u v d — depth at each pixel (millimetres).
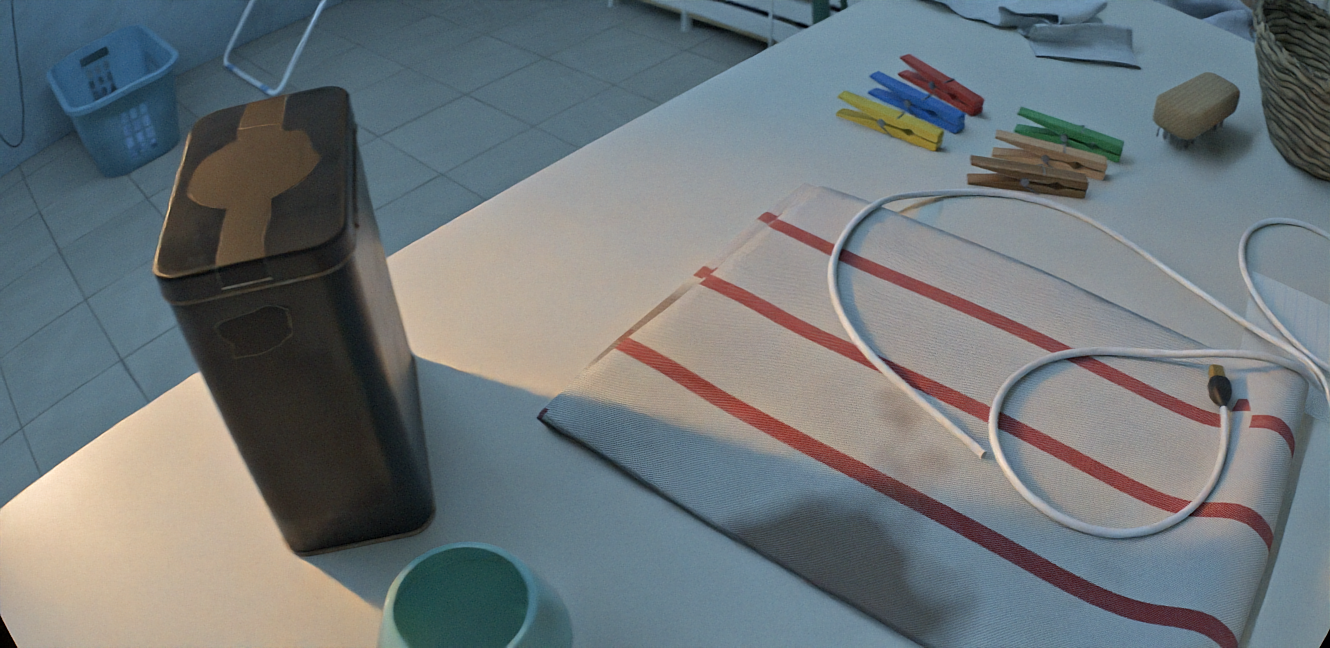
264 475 311
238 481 372
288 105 337
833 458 371
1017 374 398
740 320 436
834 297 444
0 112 2341
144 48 2584
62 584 318
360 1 3255
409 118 2501
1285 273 461
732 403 397
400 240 2049
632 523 356
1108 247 485
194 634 309
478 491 369
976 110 598
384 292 355
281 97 343
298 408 298
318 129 320
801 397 398
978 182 533
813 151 568
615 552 345
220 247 265
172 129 2419
